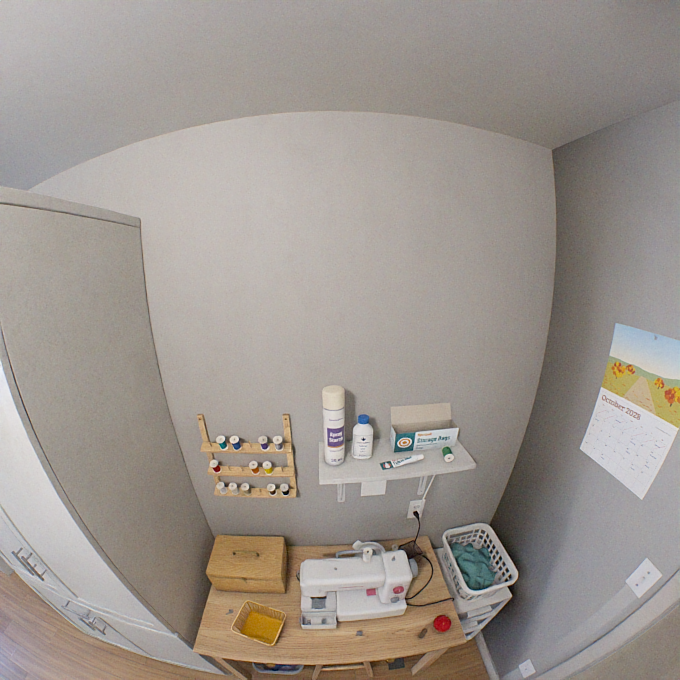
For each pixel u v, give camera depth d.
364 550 0.765
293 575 0.951
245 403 0.880
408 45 0.324
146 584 0.559
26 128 0.315
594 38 0.145
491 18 0.205
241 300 0.777
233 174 0.661
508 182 0.663
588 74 0.236
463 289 0.776
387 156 0.652
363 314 0.797
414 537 1.107
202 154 0.635
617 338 0.518
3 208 0.244
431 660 0.721
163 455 0.811
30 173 0.509
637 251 0.412
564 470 0.709
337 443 0.775
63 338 0.433
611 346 0.541
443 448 0.804
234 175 0.662
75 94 0.301
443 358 0.844
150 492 0.701
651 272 0.382
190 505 0.943
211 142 0.624
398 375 0.859
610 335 0.544
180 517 0.849
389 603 0.744
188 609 0.726
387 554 0.783
